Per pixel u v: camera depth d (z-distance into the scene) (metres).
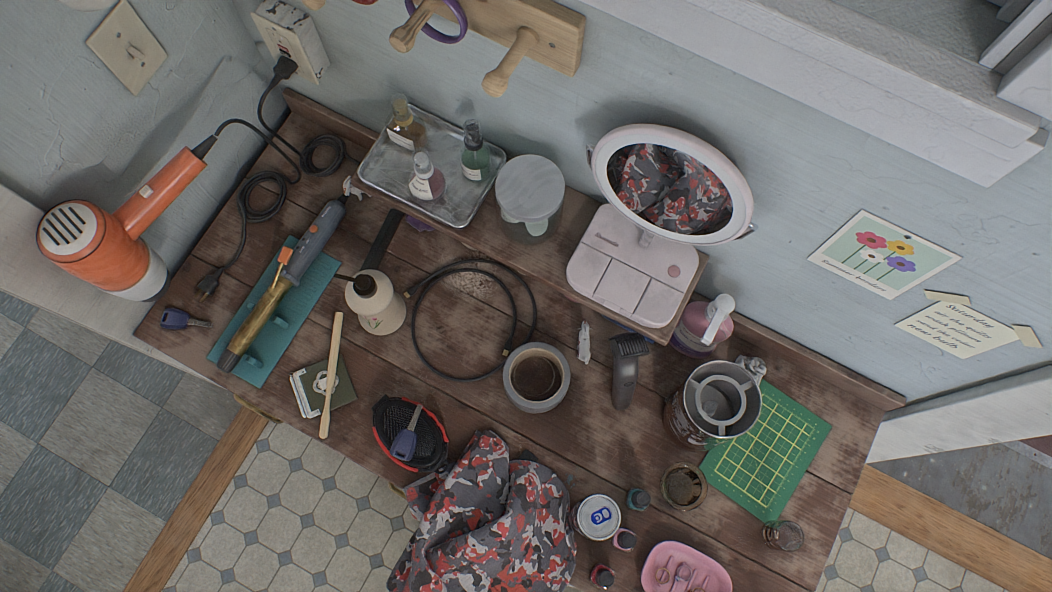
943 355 0.918
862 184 0.698
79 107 0.877
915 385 1.038
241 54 1.110
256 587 1.831
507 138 0.988
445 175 1.019
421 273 1.190
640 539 1.076
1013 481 1.941
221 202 1.248
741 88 0.663
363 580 1.841
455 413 1.125
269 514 1.883
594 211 1.011
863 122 0.600
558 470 1.103
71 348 1.999
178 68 1.001
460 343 1.157
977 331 0.824
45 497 1.884
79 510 1.876
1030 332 0.773
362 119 1.186
